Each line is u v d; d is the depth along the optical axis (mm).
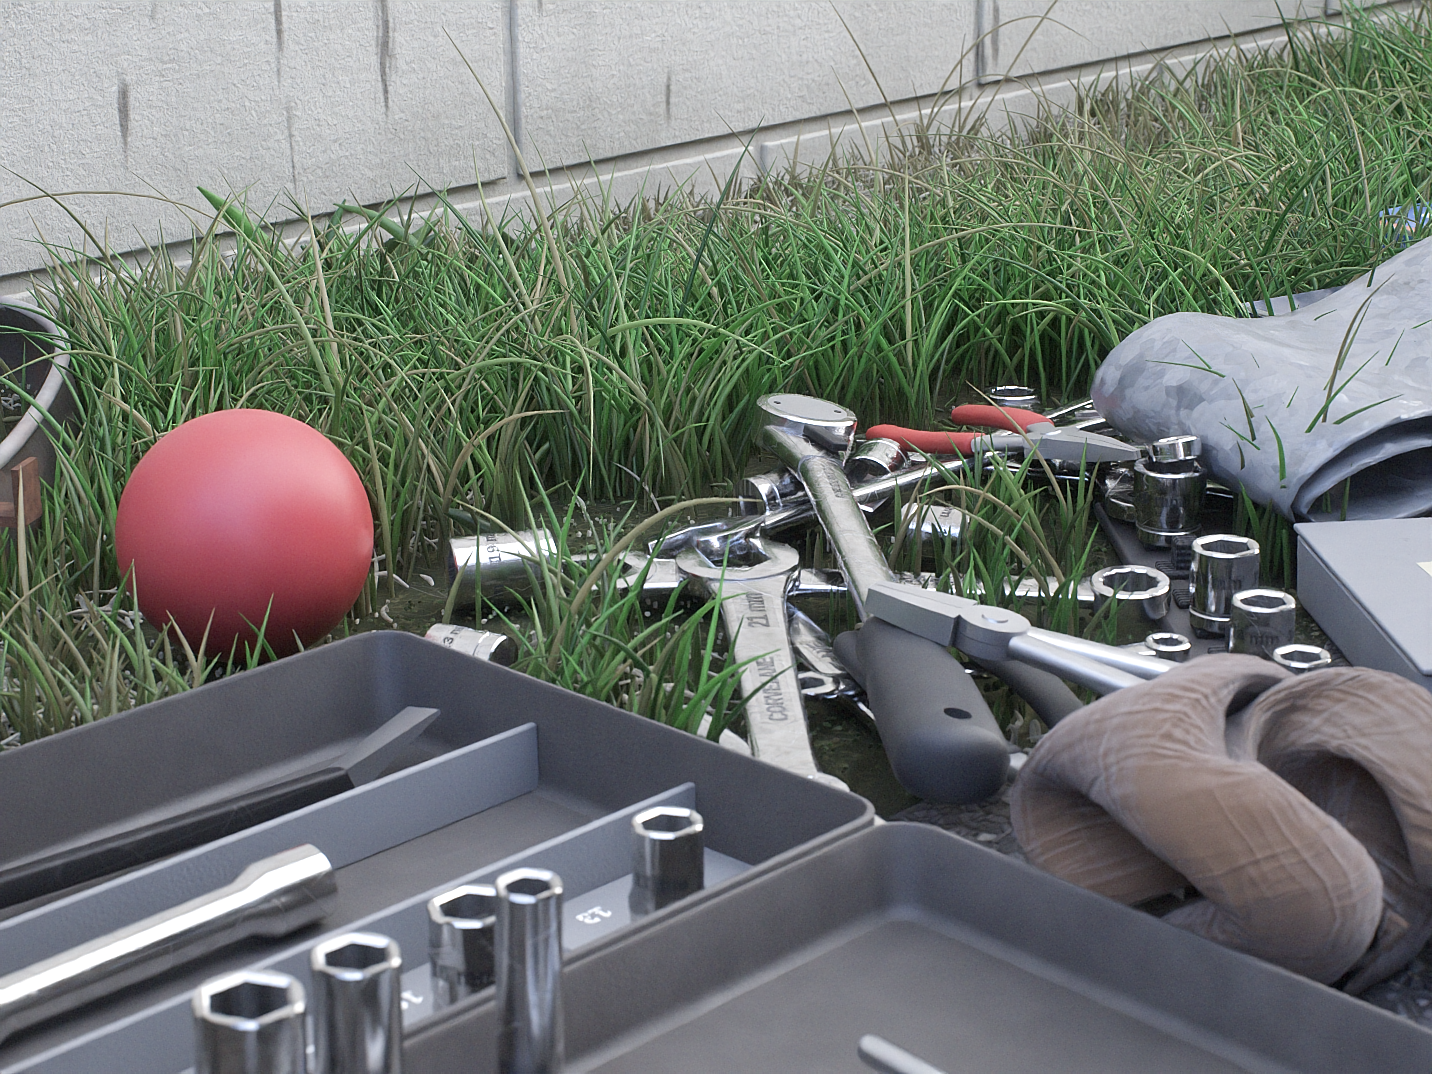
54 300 1440
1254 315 1223
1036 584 1045
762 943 762
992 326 1373
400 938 776
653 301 1259
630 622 1015
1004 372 1389
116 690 899
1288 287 1208
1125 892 768
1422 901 785
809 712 977
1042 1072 719
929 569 1116
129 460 1084
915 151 1788
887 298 1337
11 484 1127
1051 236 1413
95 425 1195
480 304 1320
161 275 1431
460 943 722
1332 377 1058
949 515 1102
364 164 1560
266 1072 595
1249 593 964
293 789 877
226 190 1500
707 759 844
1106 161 1483
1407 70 1893
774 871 761
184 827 849
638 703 902
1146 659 906
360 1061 618
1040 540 1088
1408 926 747
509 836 870
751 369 1227
